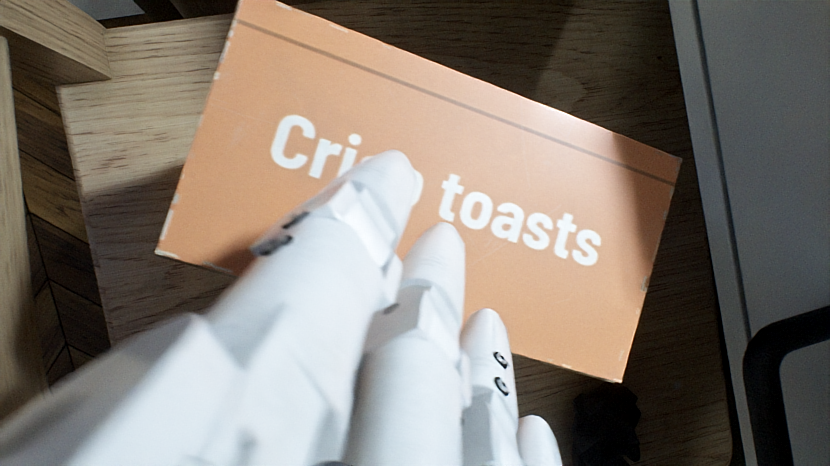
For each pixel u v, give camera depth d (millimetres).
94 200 318
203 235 129
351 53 137
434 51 355
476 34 360
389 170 84
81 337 735
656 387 399
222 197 130
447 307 83
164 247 127
